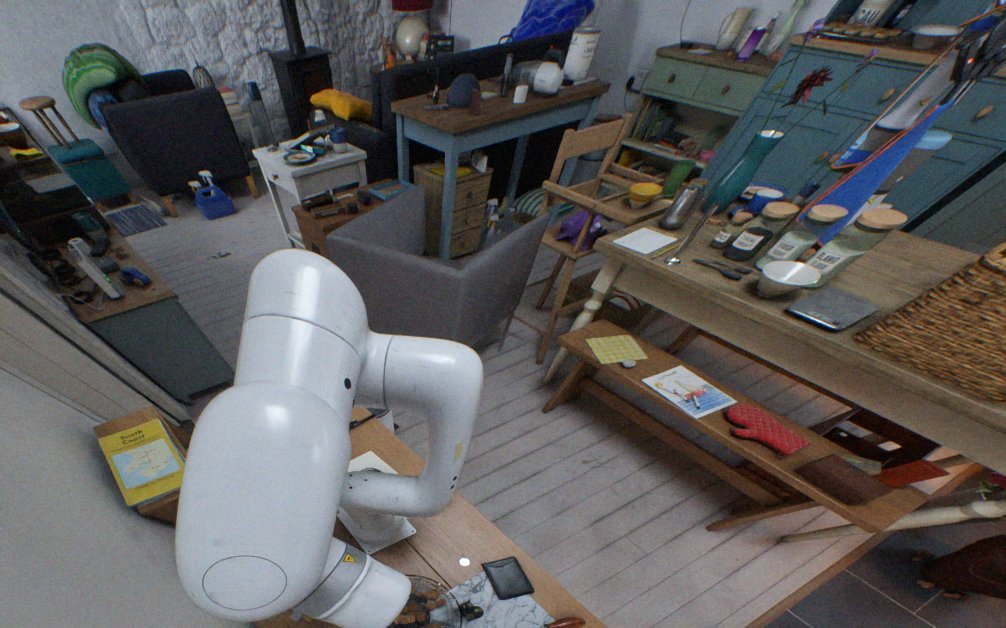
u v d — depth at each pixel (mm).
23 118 2465
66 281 1320
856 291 927
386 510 414
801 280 892
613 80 2375
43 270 1171
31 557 333
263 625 594
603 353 1260
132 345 1382
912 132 733
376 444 764
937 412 828
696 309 1061
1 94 2343
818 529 1372
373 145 1902
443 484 353
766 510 1181
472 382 257
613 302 1893
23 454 436
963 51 651
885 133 885
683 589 1285
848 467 923
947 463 1246
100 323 1259
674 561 1335
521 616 584
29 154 1443
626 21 2161
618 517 1428
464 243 2194
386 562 638
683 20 1999
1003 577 1053
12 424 463
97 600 362
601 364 1248
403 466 734
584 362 1337
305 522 147
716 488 1473
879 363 812
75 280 1304
